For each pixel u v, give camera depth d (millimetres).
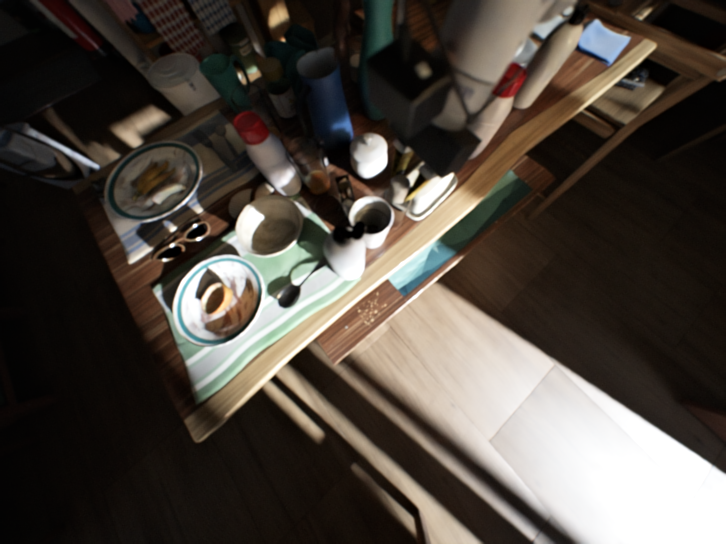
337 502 874
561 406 941
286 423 963
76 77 1727
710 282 1071
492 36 136
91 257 1250
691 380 950
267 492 892
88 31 1113
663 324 1022
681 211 1189
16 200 1396
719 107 1222
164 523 876
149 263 415
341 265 272
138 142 1504
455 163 215
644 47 536
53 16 1022
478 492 865
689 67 551
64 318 1148
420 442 922
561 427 918
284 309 375
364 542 834
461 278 1127
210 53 1483
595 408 934
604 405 936
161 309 387
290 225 417
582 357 994
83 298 1178
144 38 1091
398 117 153
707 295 1053
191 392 344
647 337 1008
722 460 865
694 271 1090
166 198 448
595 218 1197
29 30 1814
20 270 1244
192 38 1129
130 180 460
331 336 643
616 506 836
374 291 678
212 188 457
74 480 931
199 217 400
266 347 360
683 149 1167
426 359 1018
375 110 466
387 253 401
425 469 894
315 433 948
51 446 973
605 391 951
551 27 563
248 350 357
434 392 976
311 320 370
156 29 1032
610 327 1028
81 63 1778
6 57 1795
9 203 1391
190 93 1043
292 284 389
